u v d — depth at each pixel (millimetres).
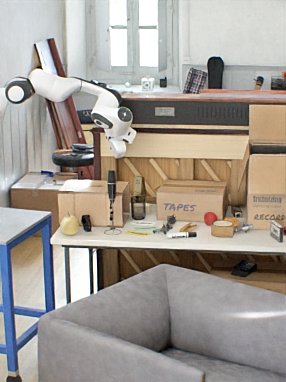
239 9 7224
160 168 4179
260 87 7097
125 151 3950
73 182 3902
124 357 2637
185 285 3215
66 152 6429
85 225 3756
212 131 4051
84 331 2755
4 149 5841
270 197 3682
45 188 5934
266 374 2986
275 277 3752
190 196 3818
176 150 4100
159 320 3137
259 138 3954
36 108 6641
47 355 2868
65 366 2818
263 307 3020
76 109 7629
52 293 4160
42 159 6876
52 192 5911
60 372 2842
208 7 7254
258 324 3006
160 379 2556
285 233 3641
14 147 6079
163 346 3167
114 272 4307
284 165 3630
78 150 6477
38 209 5961
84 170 7012
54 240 3632
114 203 3741
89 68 7977
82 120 7301
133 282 3185
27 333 3953
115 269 4302
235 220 3768
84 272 5327
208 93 4164
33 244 5855
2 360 4134
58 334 2813
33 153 6597
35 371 4024
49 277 4131
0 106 3752
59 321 2830
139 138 4108
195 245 3556
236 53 7328
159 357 2567
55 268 5397
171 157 4112
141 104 4042
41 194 5928
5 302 3735
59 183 6061
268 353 3007
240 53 7323
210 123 4023
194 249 3593
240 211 3894
